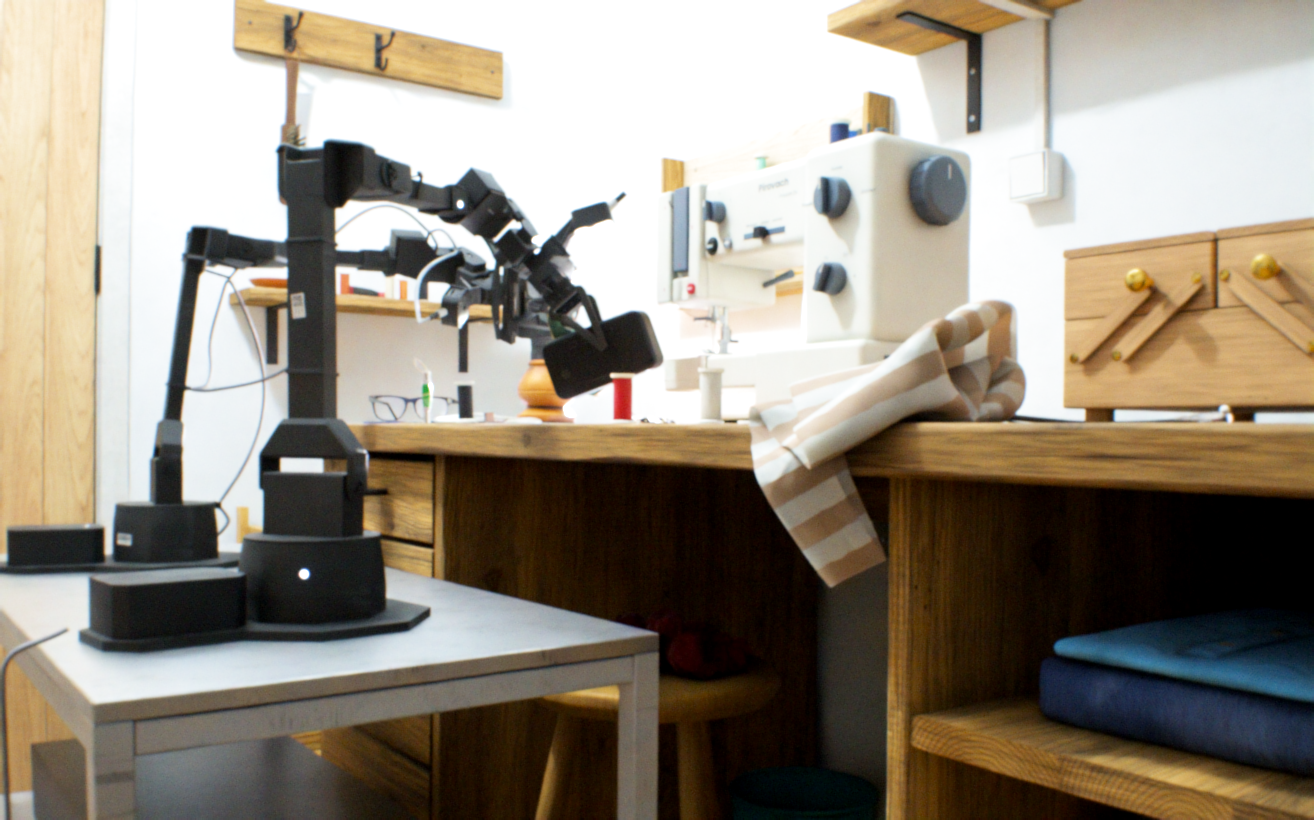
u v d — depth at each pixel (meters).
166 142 2.318
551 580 1.638
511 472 1.599
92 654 0.916
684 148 2.301
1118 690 0.797
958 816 0.907
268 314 2.438
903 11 1.615
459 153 2.693
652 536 1.740
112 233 2.250
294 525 1.072
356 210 2.551
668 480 1.756
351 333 2.547
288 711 0.839
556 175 2.708
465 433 1.414
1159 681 0.782
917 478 0.830
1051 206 1.610
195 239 1.514
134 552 1.462
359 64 2.524
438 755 1.543
